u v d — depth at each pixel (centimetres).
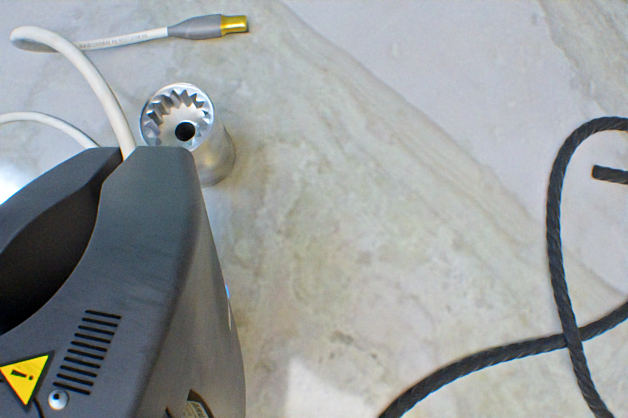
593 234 22.2
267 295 22.1
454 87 23.9
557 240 21.3
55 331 8.7
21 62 25.1
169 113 20.4
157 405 8.5
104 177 13.9
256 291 22.1
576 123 23.4
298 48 24.5
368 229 22.6
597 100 23.6
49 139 24.0
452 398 20.8
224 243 22.6
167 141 20.2
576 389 20.6
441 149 23.2
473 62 24.2
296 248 22.5
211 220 22.8
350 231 22.6
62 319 8.9
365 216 22.7
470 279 21.9
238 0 25.3
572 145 22.4
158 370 8.6
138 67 24.6
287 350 21.6
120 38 23.9
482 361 20.5
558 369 20.9
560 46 24.3
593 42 24.4
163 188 12.4
